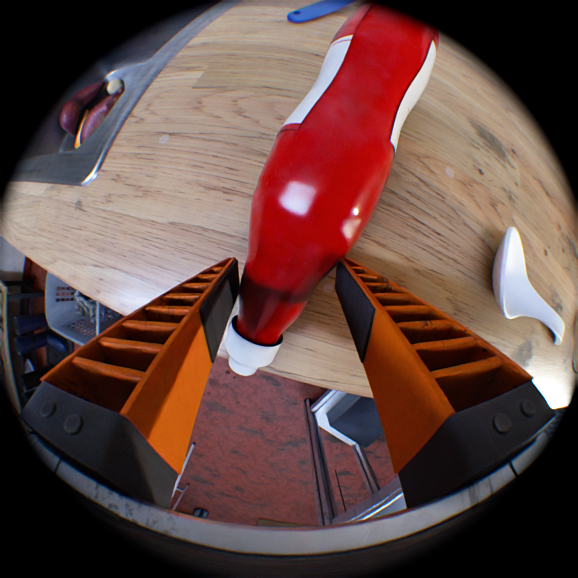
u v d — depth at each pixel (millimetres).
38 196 135
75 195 137
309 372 146
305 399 1072
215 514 1139
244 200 140
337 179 63
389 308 63
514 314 130
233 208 141
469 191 140
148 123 135
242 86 134
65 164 132
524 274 132
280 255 80
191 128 136
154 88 132
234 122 137
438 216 142
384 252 143
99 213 139
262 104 136
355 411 829
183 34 124
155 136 136
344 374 147
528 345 149
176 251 142
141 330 54
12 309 842
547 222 142
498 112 134
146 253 141
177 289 78
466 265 144
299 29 129
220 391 1076
